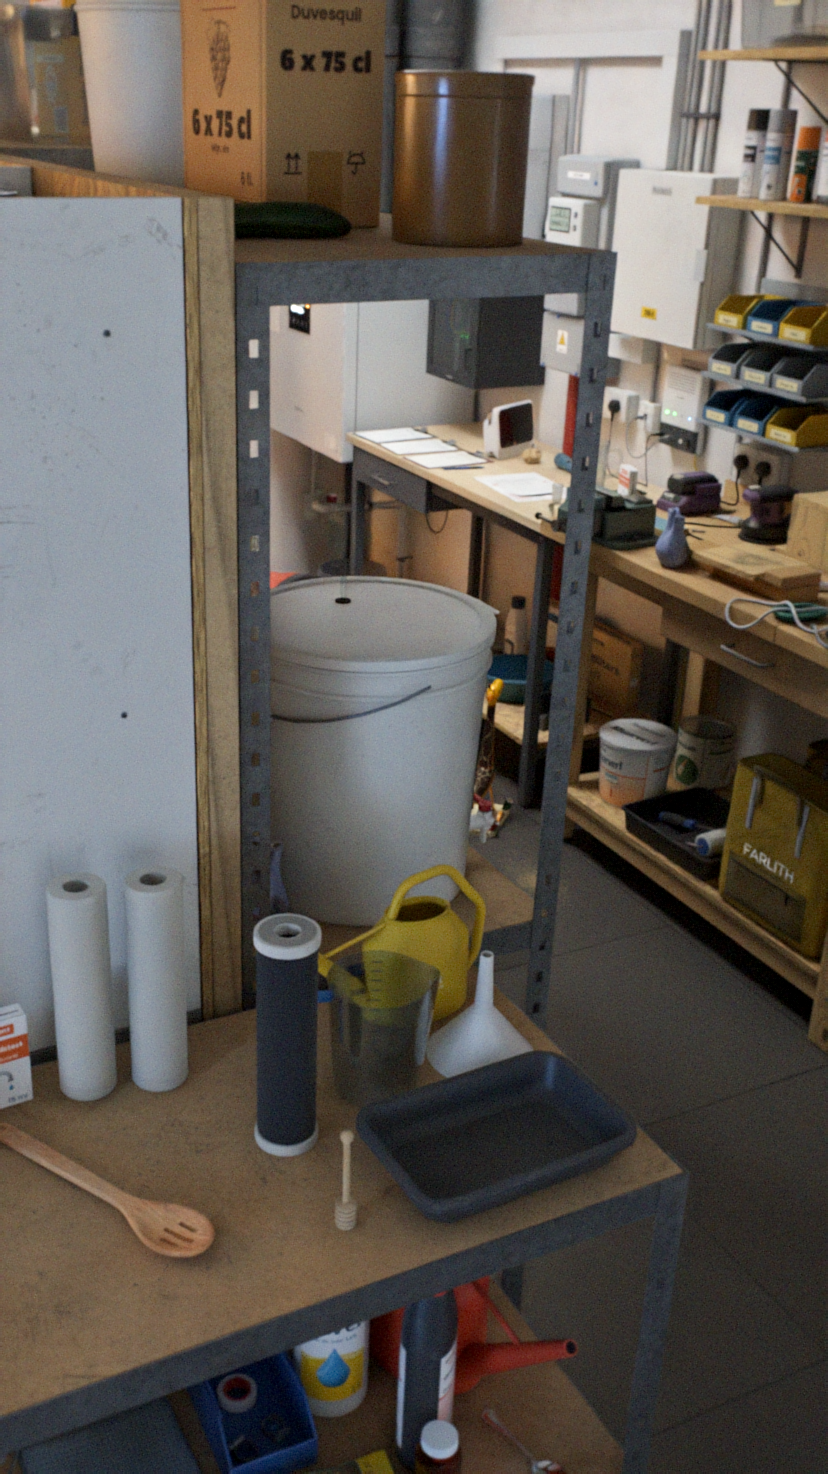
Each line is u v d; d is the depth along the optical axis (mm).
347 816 1808
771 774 3123
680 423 4061
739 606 3117
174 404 1411
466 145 1534
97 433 1388
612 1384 2335
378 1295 1329
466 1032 1605
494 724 4069
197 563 1484
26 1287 1307
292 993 1396
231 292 1392
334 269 1440
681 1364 2375
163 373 1395
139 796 1561
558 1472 1631
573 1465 1651
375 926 1672
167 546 1465
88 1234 1369
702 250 3762
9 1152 1471
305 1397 1644
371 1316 1336
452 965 1676
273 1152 1475
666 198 3857
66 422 1371
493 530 5137
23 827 1513
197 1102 1550
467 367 4578
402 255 1493
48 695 1469
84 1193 1419
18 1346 1246
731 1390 2331
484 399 5049
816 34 3306
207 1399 1639
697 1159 2833
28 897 1547
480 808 2064
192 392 1413
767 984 3400
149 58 1989
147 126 2030
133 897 1468
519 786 4207
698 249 3776
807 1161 2836
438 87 1518
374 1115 1477
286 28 1643
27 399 1346
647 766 3774
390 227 1803
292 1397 1688
